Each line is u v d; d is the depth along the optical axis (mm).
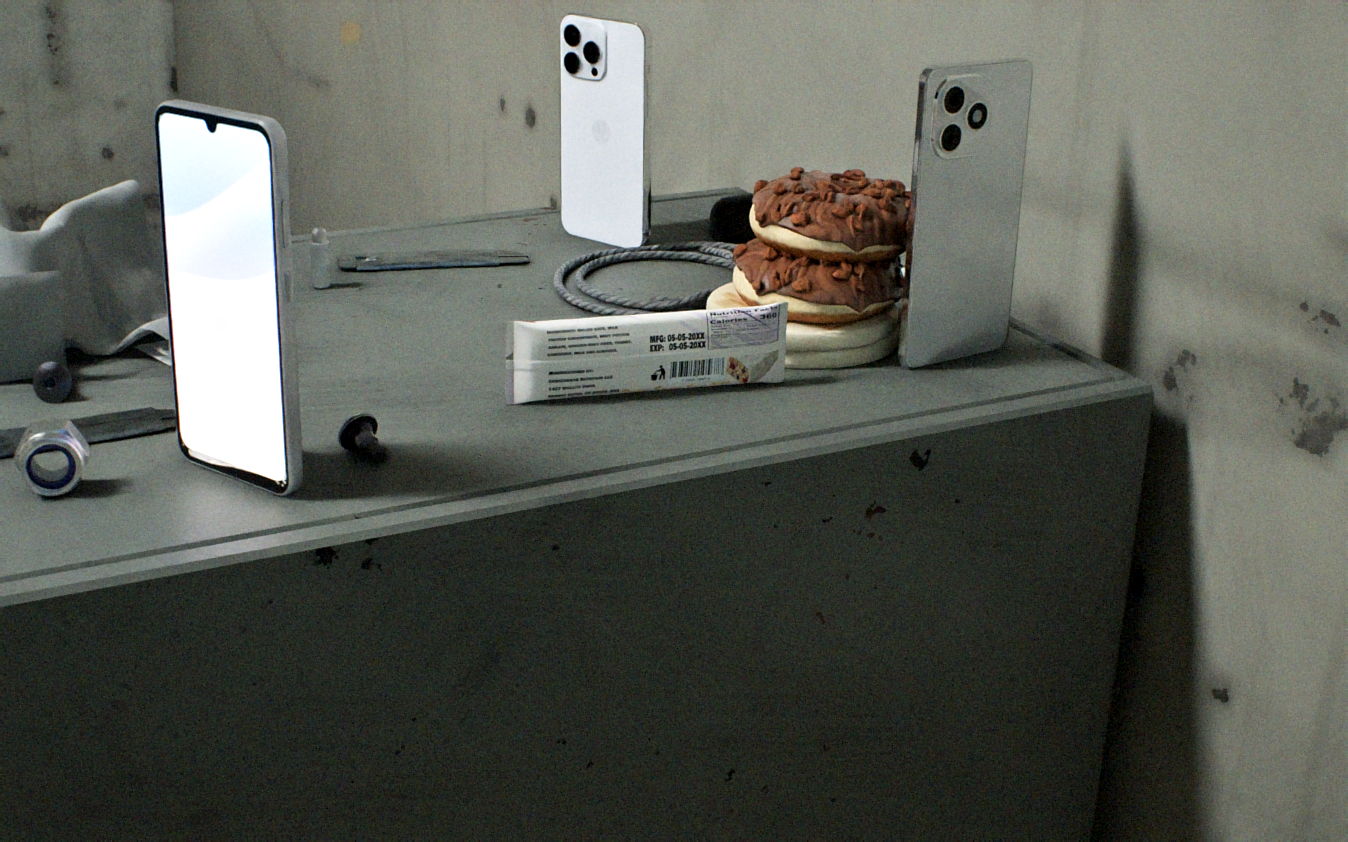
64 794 735
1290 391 899
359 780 803
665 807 895
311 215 2430
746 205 1193
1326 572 895
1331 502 885
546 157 1691
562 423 883
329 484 807
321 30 2268
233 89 2717
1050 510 952
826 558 888
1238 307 924
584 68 1138
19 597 698
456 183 1915
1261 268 904
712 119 1395
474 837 845
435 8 1894
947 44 1112
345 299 1056
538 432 872
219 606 740
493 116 1794
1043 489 944
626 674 854
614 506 817
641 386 917
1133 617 1037
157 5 3005
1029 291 1078
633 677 857
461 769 827
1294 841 942
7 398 893
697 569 852
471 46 1818
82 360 948
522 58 1707
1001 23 1061
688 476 832
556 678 835
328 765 792
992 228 968
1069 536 966
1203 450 964
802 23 1257
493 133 1800
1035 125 1048
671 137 1460
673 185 1470
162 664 736
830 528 883
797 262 959
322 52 2278
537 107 1693
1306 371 887
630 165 1142
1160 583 1011
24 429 843
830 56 1232
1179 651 1005
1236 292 923
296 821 794
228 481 806
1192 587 988
